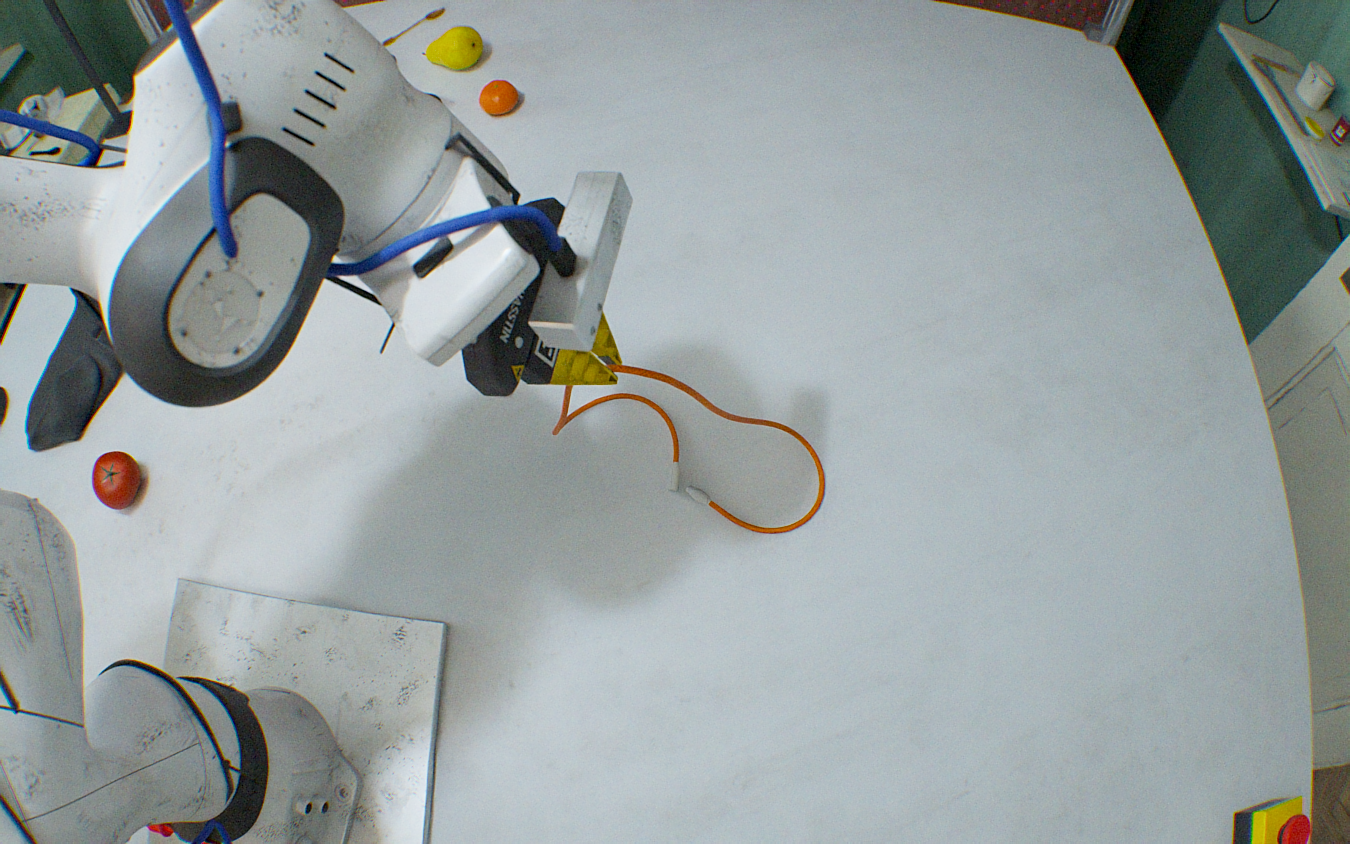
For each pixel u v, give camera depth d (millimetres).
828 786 547
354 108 256
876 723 568
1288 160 1077
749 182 828
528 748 568
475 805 546
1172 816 496
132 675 367
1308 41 915
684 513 657
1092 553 621
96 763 275
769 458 678
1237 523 621
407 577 636
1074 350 720
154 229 216
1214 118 1345
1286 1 949
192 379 243
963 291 755
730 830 534
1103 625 589
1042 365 713
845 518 650
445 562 642
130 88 2008
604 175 362
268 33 218
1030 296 752
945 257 776
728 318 746
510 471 679
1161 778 516
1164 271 769
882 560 631
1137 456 663
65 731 253
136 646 599
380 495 672
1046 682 571
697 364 723
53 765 234
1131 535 626
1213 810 490
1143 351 718
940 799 534
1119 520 634
